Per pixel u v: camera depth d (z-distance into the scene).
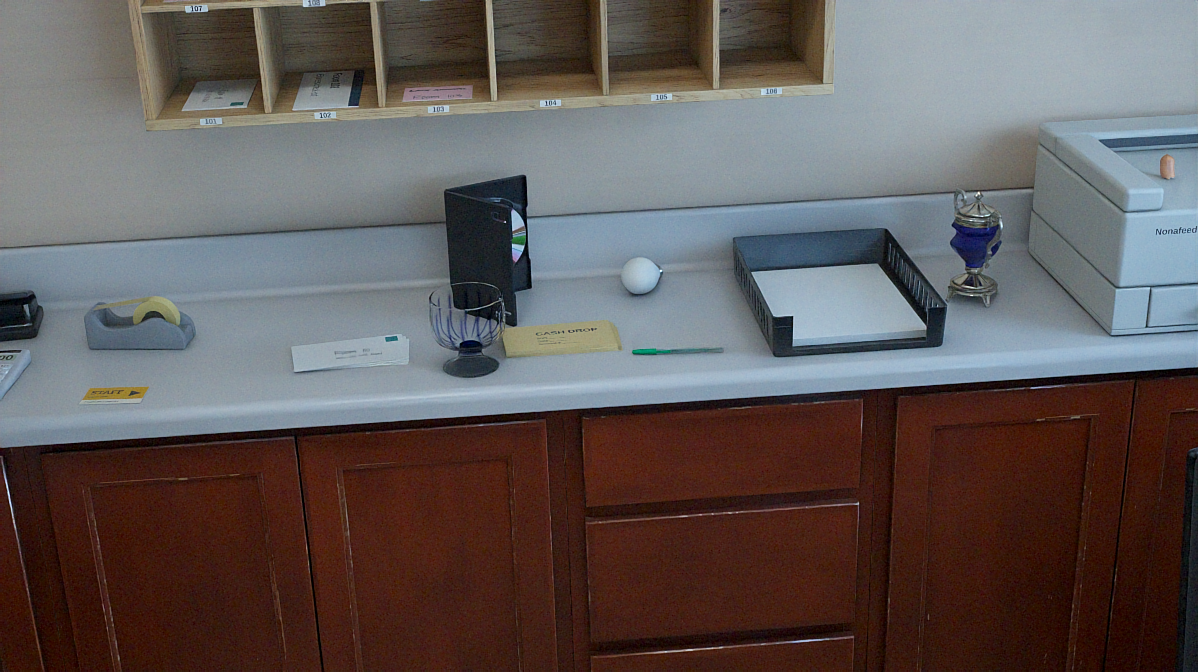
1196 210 2.276
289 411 2.227
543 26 2.501
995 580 2.478
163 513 2.307
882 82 2.591
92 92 2.484
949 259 2.656
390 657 2.435
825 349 2.312
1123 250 2.288
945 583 2.472
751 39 2.539
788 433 2.338
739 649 2.477
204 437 2.280
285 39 2.474
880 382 2.291
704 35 2.365
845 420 2.338
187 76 2.482
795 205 2.631
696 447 2.334
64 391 2.283
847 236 2.613
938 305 2.340
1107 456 2.401
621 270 2.643
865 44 2.564
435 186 2.591
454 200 2.445
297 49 2.481
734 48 2.542
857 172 2.646
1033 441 2.389
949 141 2.640
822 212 2.637
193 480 2.290
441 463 2.315
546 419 2.317
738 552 2.409
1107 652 2.544
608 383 2.260
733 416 2.319
